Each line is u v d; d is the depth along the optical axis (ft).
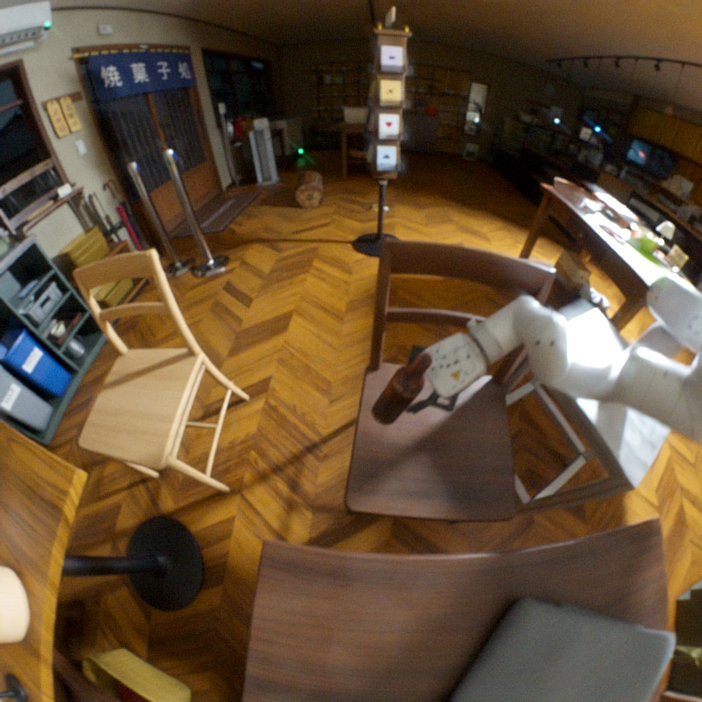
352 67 10.641
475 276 1.655
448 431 1.995
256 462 3.220
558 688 0.309
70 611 1.407
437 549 2.593
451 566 0.745
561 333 1.014
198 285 5.478
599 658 0.335
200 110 6.457
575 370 1.183
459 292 5.207
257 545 2.606
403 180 9.979
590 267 6.445
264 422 3.557
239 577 2.356
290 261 5.863
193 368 2.347
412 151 14.542
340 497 2.990
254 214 7.799
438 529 2.734
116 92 2.984
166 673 1.426
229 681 1.538
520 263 1.465
